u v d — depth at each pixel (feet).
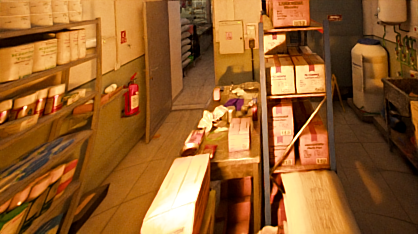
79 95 7.277
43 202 7.142
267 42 7.119
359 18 14.041
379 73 11.870
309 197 4.532
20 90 6.915
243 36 13.839
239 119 6.580
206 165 4.979
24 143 7.241
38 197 6.963
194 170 4.885
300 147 5.967
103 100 8.317
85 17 8.294
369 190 8.254
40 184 6.935
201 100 15.027
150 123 11.158
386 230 7.416
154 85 11.607
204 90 16.605
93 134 7.672
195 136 6.365
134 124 11.003
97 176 9.452
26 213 6.930
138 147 10.979
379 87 11.882
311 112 7.299
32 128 6.276
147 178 9.294
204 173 4.835
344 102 13.914
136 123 11.147
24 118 6.344
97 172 9.407
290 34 28.690
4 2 5.859
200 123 7.225
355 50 12.594
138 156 10.440
